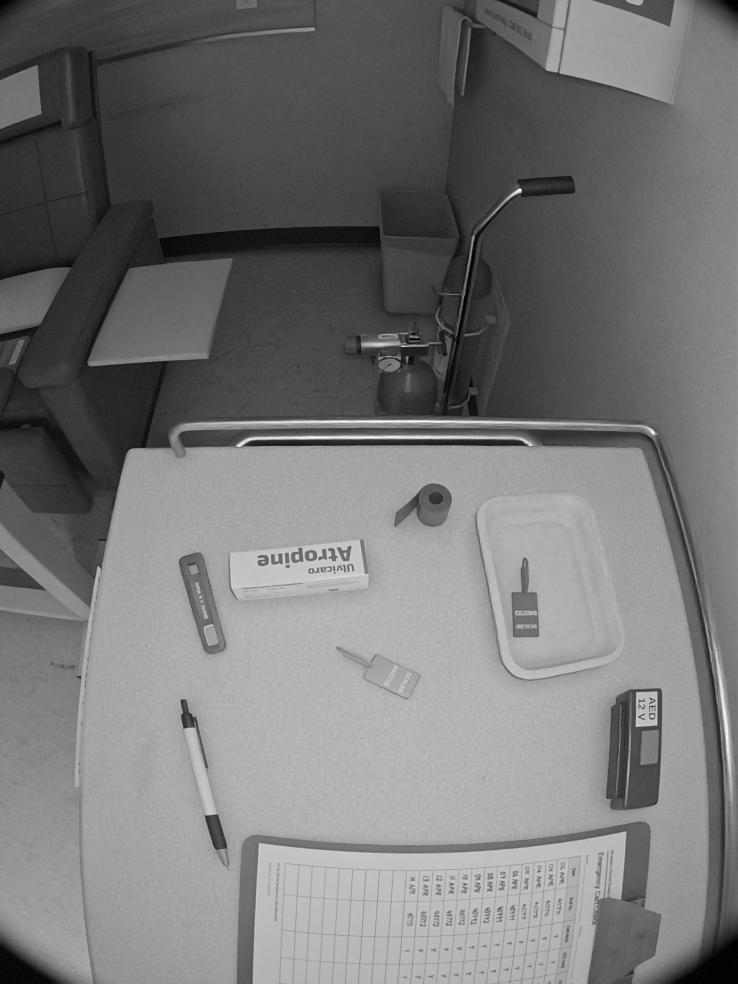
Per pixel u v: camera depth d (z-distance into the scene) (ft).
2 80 2.735
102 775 1.123
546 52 1.374
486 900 0.965
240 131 5.634
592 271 2.511
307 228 6.987
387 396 3.197
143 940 0.864
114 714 1.219
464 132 5.055
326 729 1.236
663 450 1.509
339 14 4.317
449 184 6.159
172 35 4.270
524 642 1.349
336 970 0.853
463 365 4.661
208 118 5.415
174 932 0.894
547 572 1.456
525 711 1.260
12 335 3.969
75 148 3.479
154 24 4.082
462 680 1.308
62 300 3.386
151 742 1.189
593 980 0.771
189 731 1.186
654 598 1.420
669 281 1.792
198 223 6.786
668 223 1.717
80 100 3.107
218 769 1.165
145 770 1.145
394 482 1.620
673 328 1.812
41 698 3.892
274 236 7.068
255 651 1.340
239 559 1.371
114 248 3.720
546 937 0.886
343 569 1.364
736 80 1.012
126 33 4.100
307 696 1.281
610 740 1.179
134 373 4.297
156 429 5.474
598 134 2.141
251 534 1.520
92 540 4.764
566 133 2.522
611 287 2.318
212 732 1.217
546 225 3.090
